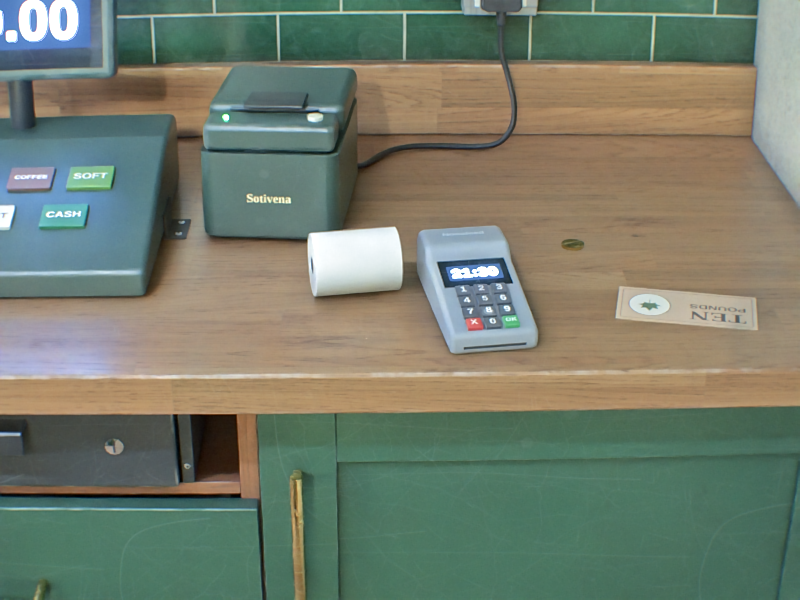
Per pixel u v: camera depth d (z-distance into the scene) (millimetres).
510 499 1410
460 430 1366
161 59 1799
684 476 1403
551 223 1585
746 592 1467
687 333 1359
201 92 1798
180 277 1467
